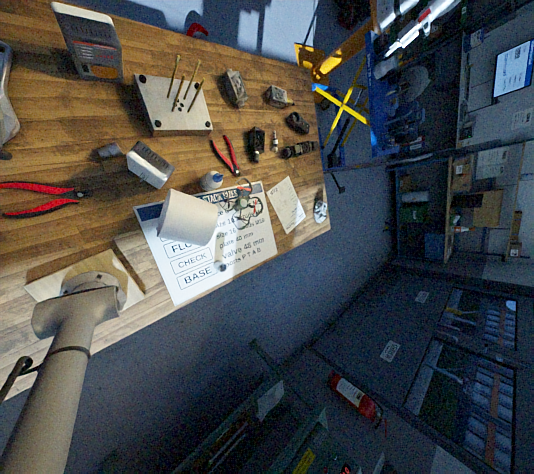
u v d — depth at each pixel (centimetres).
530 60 216.1
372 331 240.1
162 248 51.3
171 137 50.4
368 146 288.0
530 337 189.8
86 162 40.9
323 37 204.8
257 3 153.3
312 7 190.9
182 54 50.3
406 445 130.1
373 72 131.8
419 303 266.6
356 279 303.3
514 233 260.3
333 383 166.1
